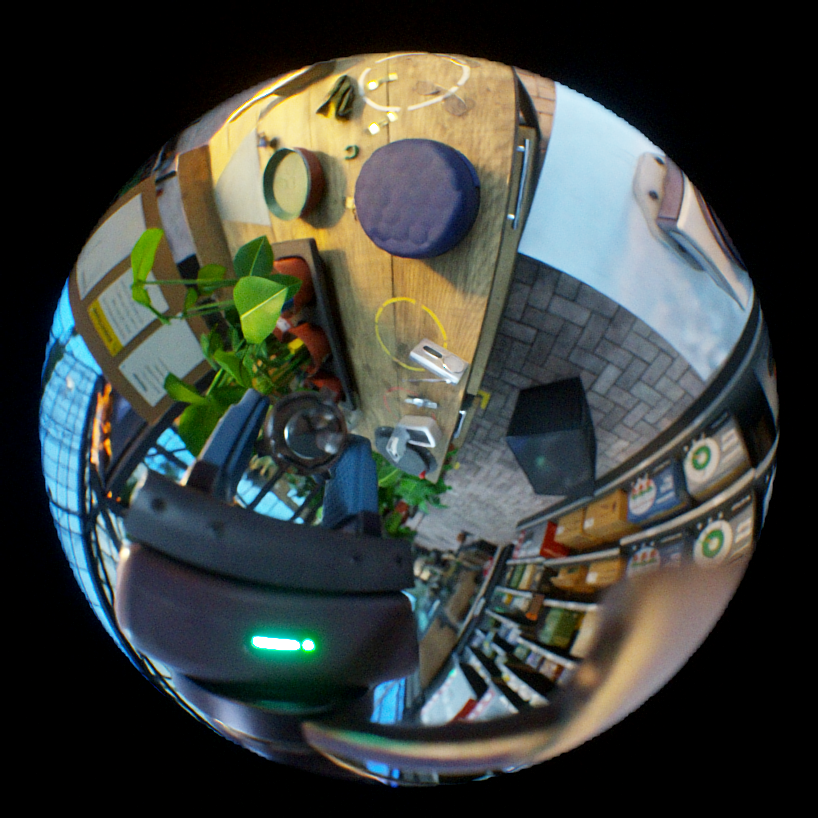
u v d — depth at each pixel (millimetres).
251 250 228
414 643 51
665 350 599
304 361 536
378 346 529
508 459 1871
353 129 155
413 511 4360
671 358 594
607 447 1170
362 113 126
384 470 1431
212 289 331
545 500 2013
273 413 93
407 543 79
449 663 2417
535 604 1284
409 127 141
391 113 122
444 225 197
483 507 2958
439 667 2433
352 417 812
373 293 415
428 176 156
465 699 955
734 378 276
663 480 734
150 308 221
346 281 422
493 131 113
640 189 94
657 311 239
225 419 66
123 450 532
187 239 1797
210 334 402
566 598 1365
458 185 154
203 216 344
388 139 165
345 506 87
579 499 1540
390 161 154
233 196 315
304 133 163
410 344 472
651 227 138
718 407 404
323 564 55
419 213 198
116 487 428
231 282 301
